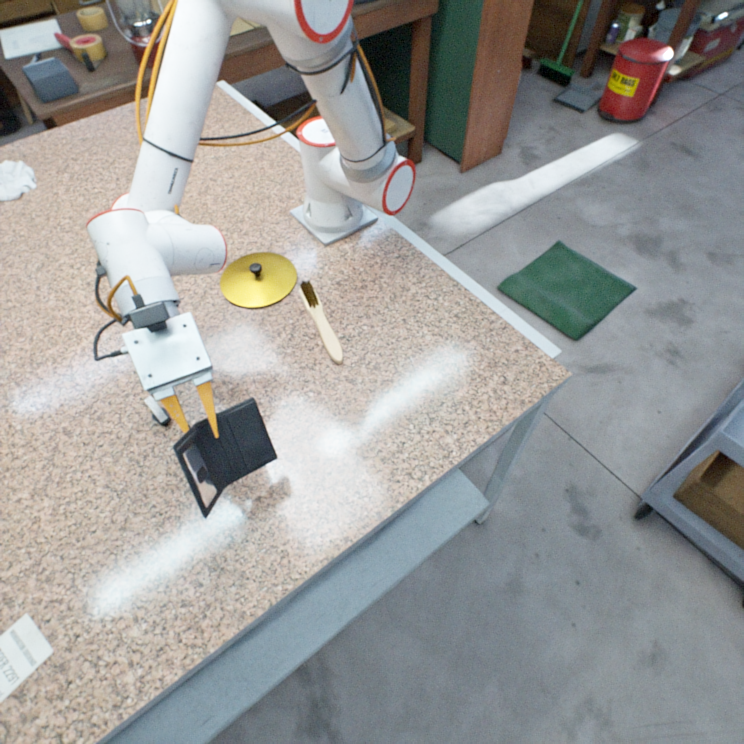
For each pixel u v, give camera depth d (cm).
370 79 75.8
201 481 64.9
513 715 135.9
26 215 125.0
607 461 178.8
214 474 69.6
